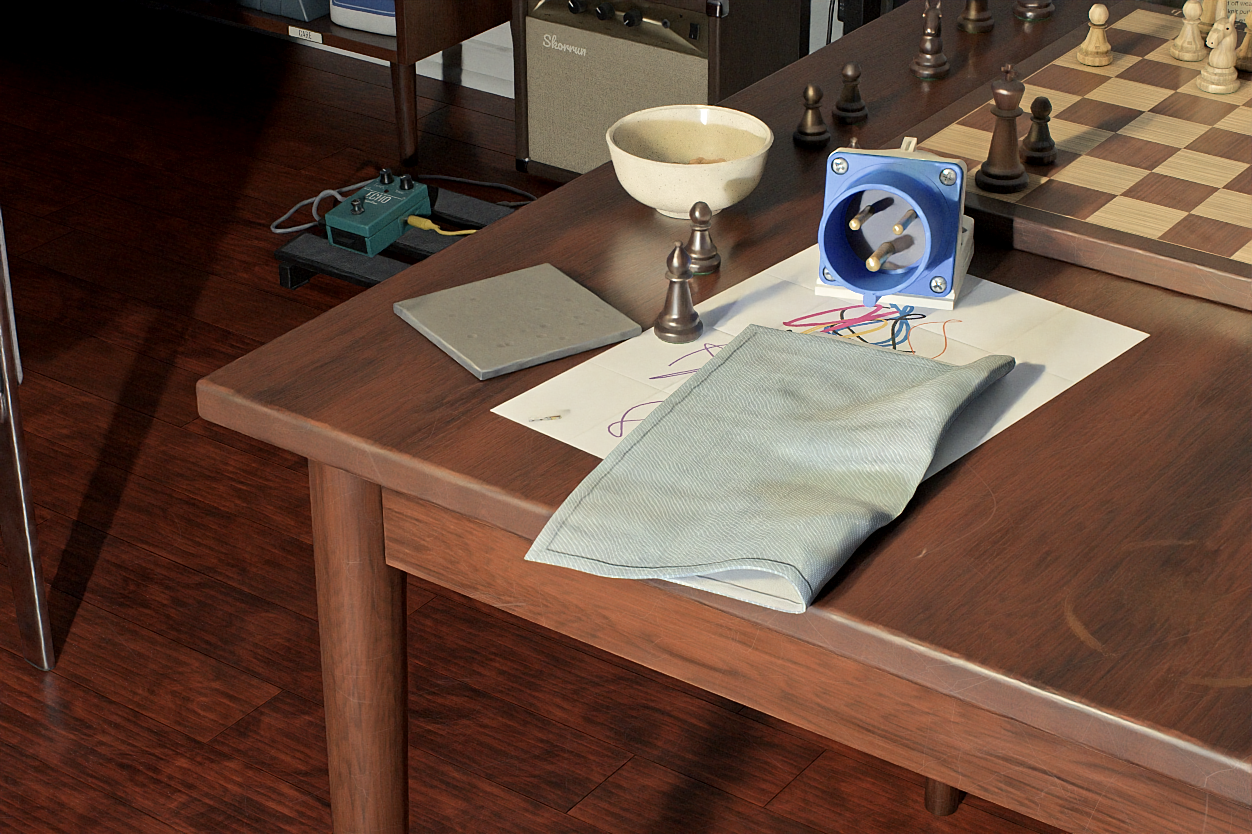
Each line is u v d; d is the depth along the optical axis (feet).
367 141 11.851
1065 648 3.542
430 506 4.305
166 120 12.110
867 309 4.523
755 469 3.983
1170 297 4.565
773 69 10.902
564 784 7.357
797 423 4.101
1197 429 4.117
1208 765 3.336
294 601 8.253
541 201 4.970
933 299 4.517
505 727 7.614
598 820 7.203
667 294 4.391
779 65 10.935
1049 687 3.459
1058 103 5.256
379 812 4.695
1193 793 3.577
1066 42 5.591
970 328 4.452
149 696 7.768
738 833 7.146
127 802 7.286
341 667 4.541
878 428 4.025
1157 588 3.682
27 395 9.564
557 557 3.790
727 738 7.558
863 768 7.419
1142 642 3.554
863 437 4.014
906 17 5.943
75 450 9.177
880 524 3.794
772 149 5.208
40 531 8.660
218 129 12.000
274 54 12.929
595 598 4.152
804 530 3.707
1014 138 4.805
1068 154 5.005
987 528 3.838
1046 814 3.756
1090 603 3.647
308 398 4.229
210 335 10.016
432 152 11.724
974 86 5.531
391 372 4.313
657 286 4.616
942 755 3.833
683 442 4.064
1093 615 3.618
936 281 4.505
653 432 4.102
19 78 12.642
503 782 7.367
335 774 4.682
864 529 3.758
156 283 10.456
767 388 4.222
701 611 4.018
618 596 4.118
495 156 11.676
